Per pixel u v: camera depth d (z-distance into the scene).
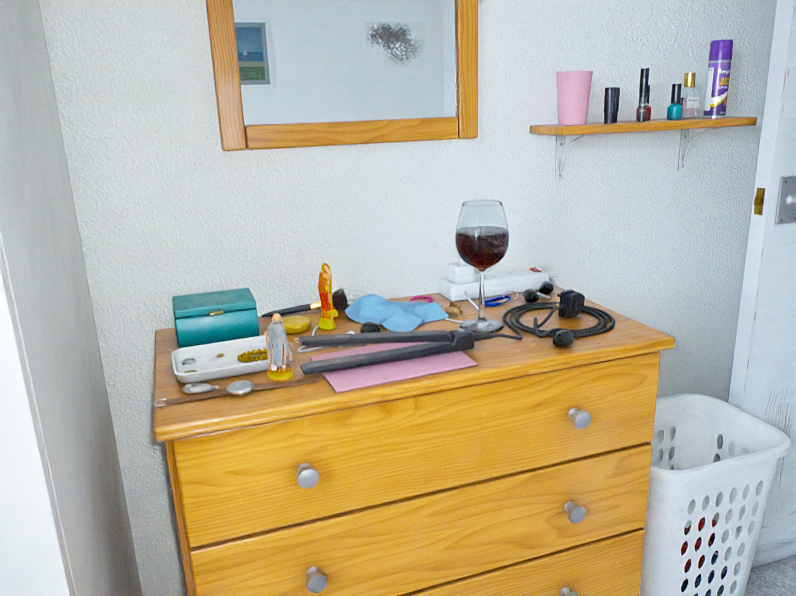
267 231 1.300
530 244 1.508
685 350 1.753
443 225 1.423
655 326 1.697
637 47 1.467
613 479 1.168
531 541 1.142
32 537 0.703
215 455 0.906
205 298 1.187
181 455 0.890
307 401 0.926
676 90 1.418
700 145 1.594
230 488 0.927
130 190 1.198
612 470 1.162
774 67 1.391
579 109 1.349
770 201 1.452
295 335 1.191
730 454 1.642
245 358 1.063
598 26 1.422
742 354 1.567
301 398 0.935
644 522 1.224
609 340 1.116
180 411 0.907
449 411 1.015
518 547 1.136
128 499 1.349
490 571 1.136
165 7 1.140
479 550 1.108
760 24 1.560
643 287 1.650
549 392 1.070
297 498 0.966
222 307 1.148
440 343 1.075
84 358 1.040
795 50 1.366
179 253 1.256
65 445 0.807
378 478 1.004
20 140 0.781
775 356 1.586
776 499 1.729
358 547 1.025
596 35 1.426
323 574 0.988
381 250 1.391
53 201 0.949
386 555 1.047
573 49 1.417
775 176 1.438
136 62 1.147
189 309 1.131
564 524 1.158
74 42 1.109
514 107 1.406
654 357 1.125
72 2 1.093
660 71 1.503
